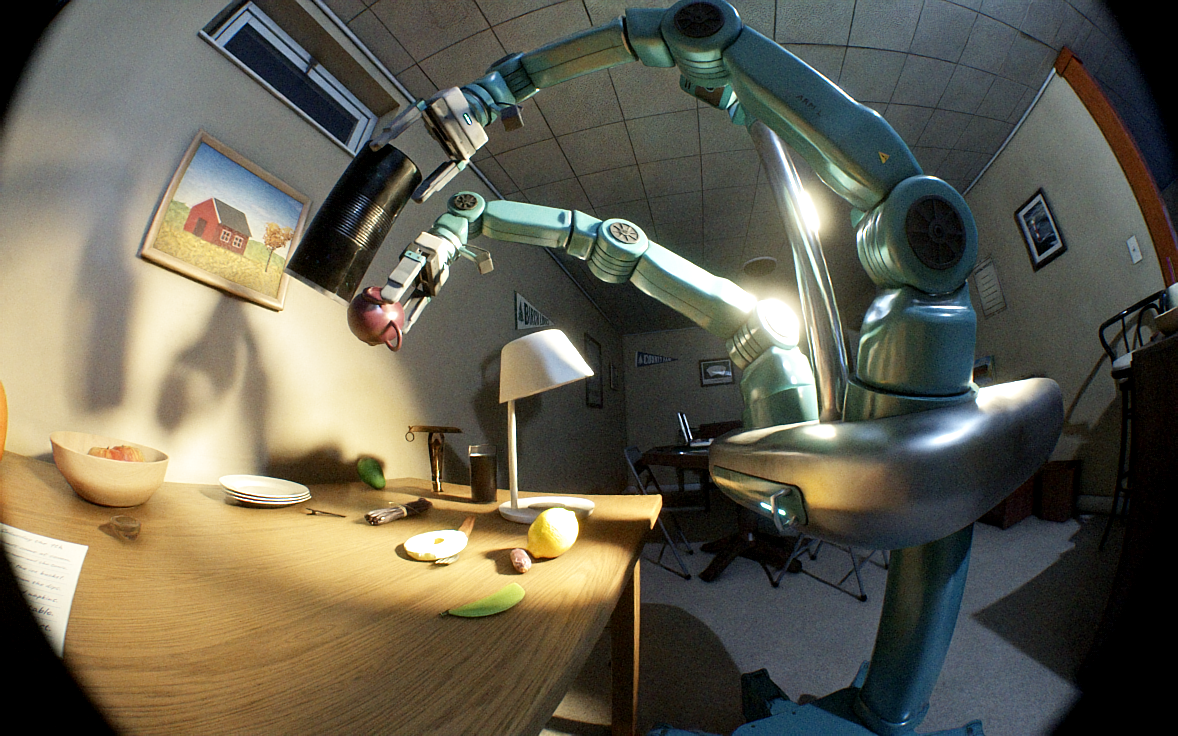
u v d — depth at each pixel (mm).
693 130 1444
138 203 284
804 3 721
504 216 579
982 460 137
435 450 837
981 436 143
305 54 740
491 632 210
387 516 477
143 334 321
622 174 1778
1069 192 475
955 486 141
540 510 605
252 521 319
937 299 206
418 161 1247
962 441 149
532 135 1479
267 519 349
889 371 234
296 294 735
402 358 1121
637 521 562
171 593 89
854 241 2339
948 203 184
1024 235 920
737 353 614
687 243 2518
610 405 3965
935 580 254
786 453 292
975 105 789
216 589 134
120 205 239
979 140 976
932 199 192
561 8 867
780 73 256
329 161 826
